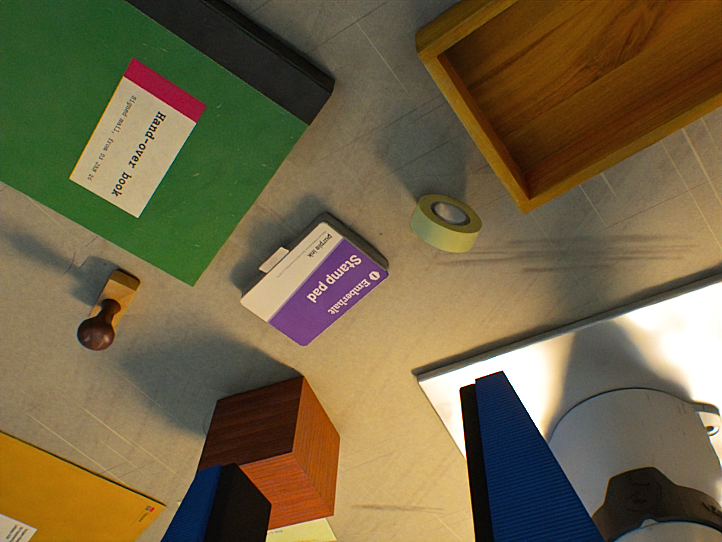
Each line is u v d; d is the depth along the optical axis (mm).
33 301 681
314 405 723
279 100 528
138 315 686
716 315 642
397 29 520
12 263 657
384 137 569
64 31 507
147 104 535
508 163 537
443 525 852
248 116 537
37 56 518
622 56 514
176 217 591
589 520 56
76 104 538
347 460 793
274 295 642
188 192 577
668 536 582
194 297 670
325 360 709
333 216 613
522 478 62
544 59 518
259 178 567
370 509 841
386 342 692
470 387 74
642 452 649
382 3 510
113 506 851
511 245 622
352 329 685
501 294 653
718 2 490
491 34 509
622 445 661
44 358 723
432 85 543
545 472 61
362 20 518
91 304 681
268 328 688
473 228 565
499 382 72
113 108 538
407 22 517
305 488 666
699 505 603
